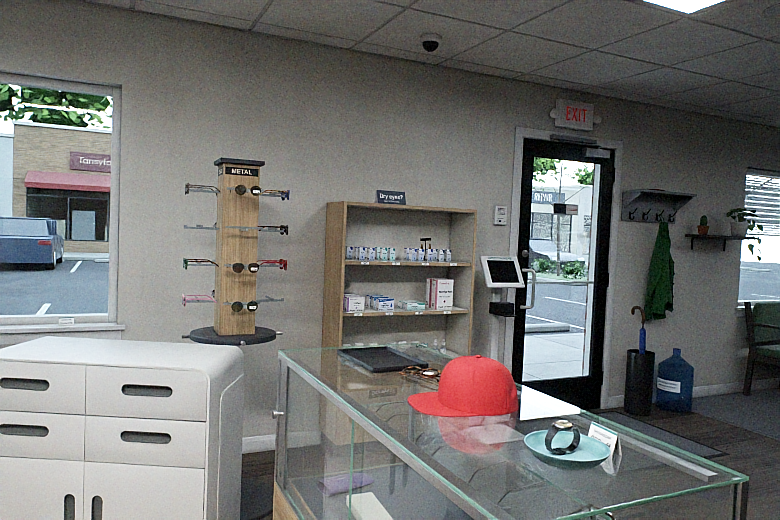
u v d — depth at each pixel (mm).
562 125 4268
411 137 3803
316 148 3536
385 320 3785
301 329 3562
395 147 3759
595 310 4582
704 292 5100
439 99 3874
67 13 2943
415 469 1021
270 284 3465
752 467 3555
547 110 4259
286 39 3420
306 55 3476
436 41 3254
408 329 3861
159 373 1883
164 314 3223
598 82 4100
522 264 4245
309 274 3563
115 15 3035
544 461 1004
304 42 3466
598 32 3113
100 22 3008
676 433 4132
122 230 3109
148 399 1889
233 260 2693
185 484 1894
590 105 4368
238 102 3325
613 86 4190
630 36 3170
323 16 3045
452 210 3619
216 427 1958
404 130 3779
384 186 3742
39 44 2900
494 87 4053
